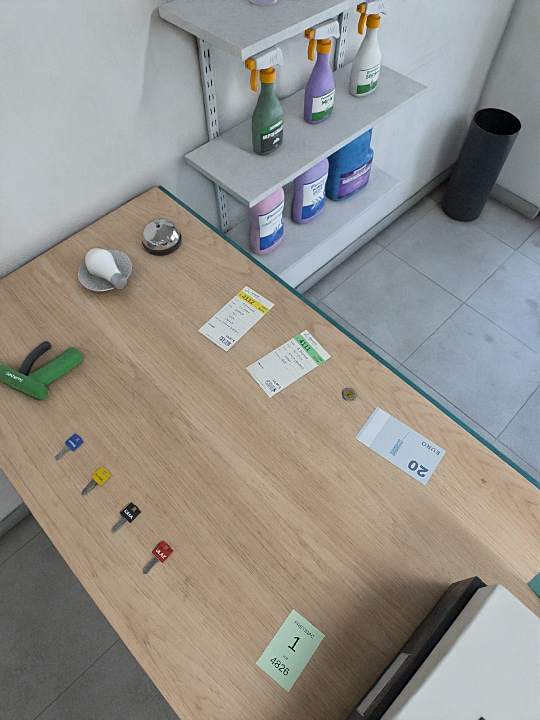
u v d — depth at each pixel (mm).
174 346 884
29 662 1397
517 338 1987
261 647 638
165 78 962
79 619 1459
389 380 847
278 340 890
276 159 1101
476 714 473
